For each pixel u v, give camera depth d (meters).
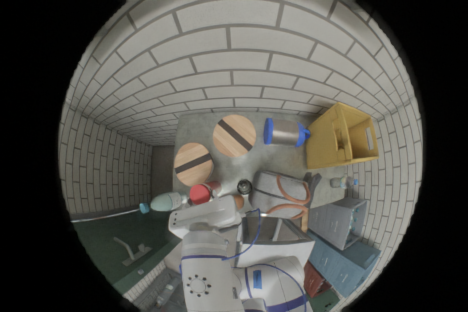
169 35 0.156
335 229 0.562
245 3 0.105
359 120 0.338
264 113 0.598
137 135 0.862
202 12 0.118
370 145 0.521
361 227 0.416
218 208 0.253
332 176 0.529
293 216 0.325
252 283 0.138
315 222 0.875
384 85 0.141
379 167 0.405
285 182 0.346
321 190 0.516
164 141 1.133
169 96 0.428
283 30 0.169
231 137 0.474
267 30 0.178
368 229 0.352
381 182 0.361
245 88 0.430
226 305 0.057
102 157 0.459
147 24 0.088
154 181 1.214
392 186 0.229
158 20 0.095
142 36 0.115
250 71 0.338
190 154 0.461
